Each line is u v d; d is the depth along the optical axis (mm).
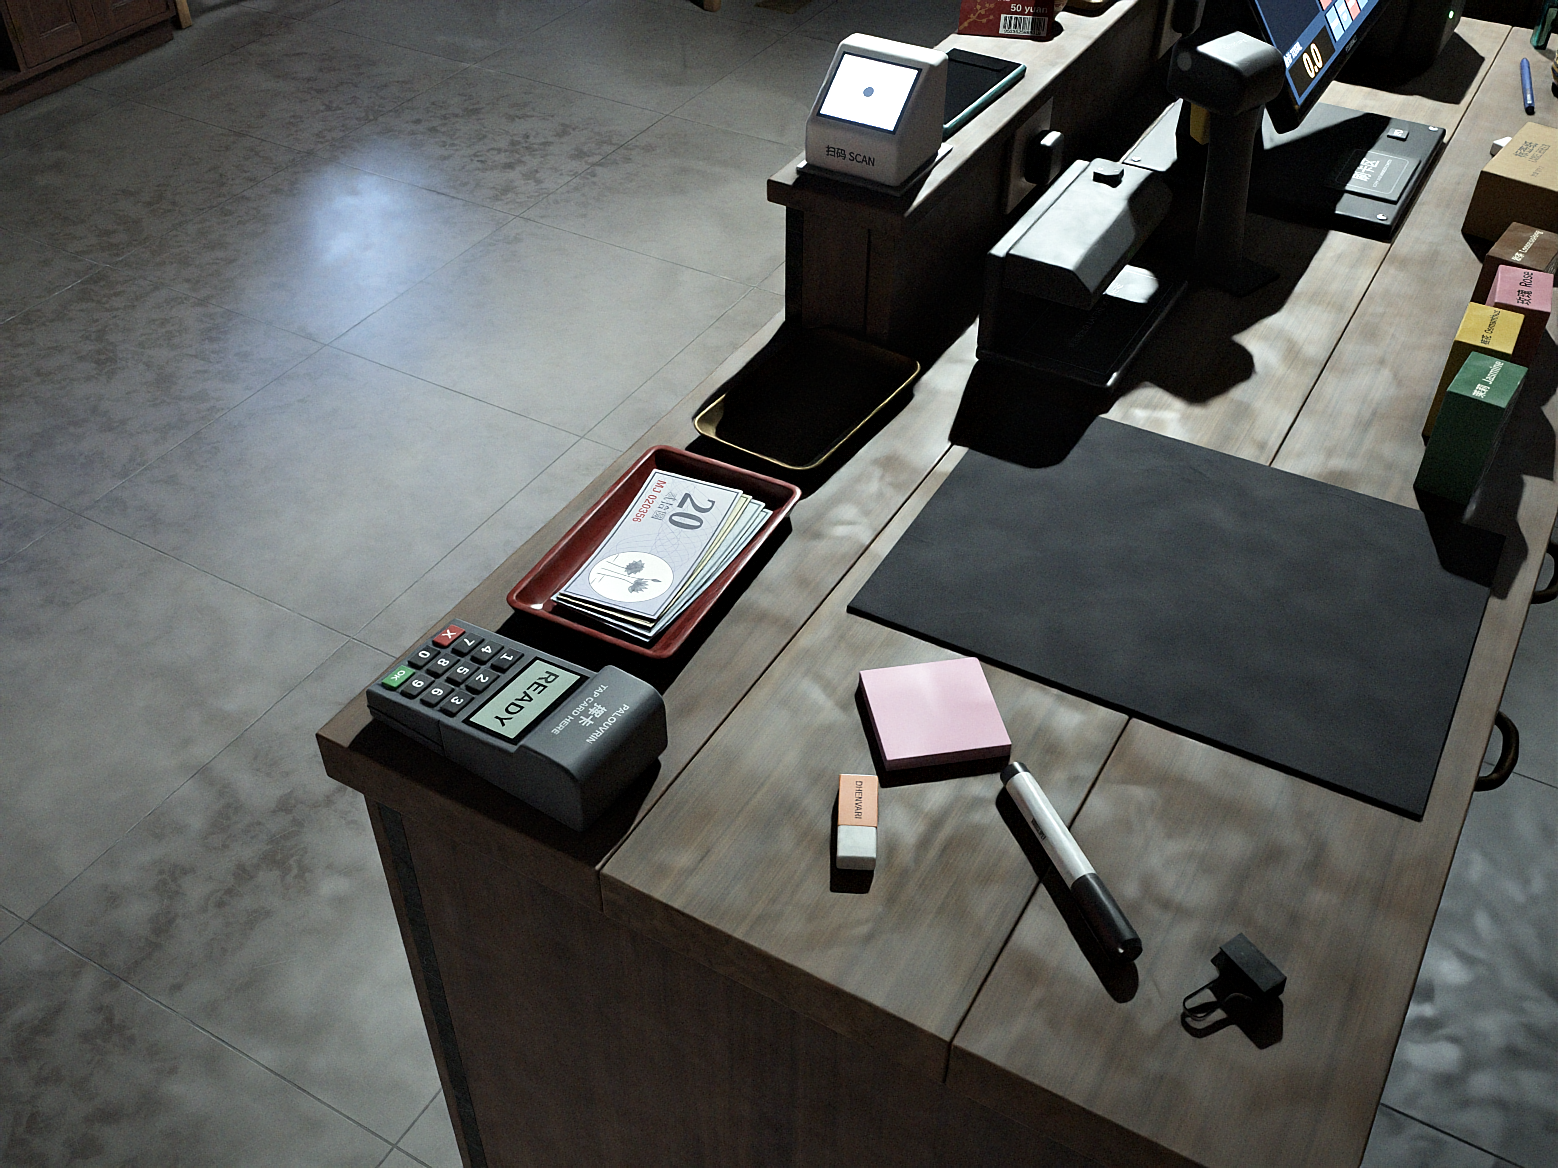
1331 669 959
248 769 2094
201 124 3643
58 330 2946
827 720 929
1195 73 1237
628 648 950
